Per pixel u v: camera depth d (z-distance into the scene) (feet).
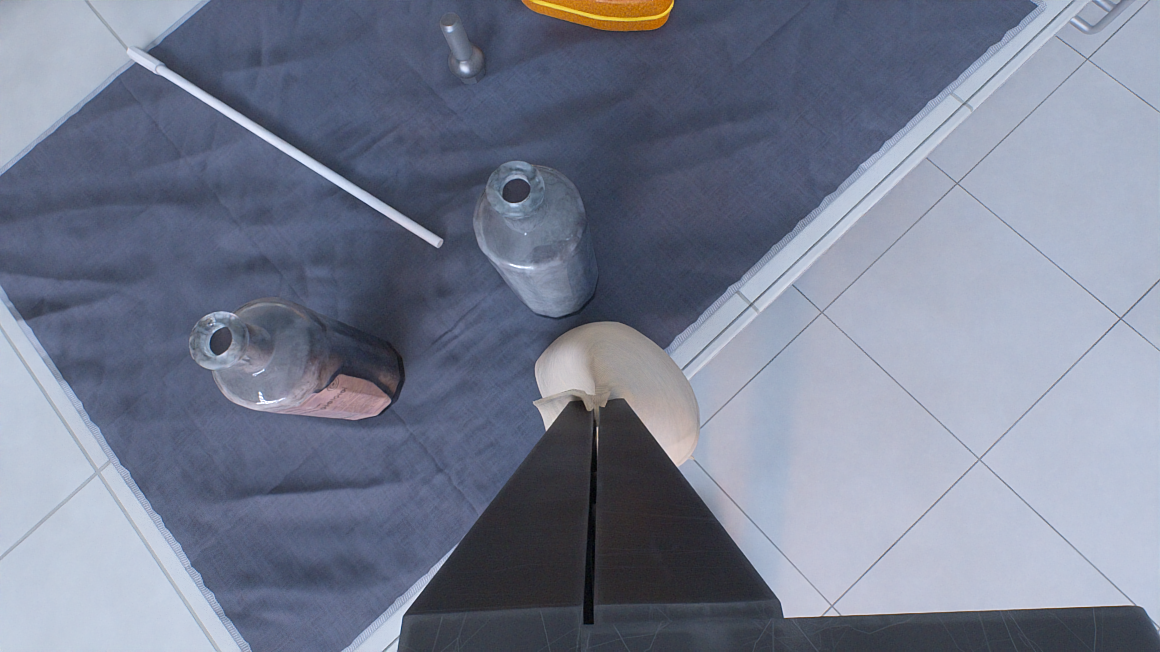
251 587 1.298
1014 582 3.725
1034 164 4.202
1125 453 3.803
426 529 1.286
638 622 0.203
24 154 1.564
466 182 1.430
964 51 1.374
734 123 1.394
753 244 1.335
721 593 0.211
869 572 3.813
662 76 1.433
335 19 1.549
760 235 1.338
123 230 1.493
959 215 4.185
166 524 1.342
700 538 0.253
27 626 1.331
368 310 1.392
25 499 1.388
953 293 4.089
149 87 1.566
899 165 1.342
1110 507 3.753
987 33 1.376
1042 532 3.763
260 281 1.431
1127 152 4.157
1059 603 3.680
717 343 1.303
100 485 1.377
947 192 4.223
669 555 0.240
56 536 1.364
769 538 3.907
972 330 4.032
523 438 1.303
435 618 0.209
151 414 1.392
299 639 1.268
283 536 1.312
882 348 4.065
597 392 0.511
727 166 1.375
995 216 4.160
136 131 1.545
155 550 1.336
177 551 1.328
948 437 3.920
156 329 1.434
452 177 1.435
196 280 1.449
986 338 4.013
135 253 1.478
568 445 0.392
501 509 0.297
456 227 1.411
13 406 1.435
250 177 1.488
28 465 1.403
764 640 0.183
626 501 0.295
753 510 3.949
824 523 3.893
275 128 1.507
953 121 1.347
